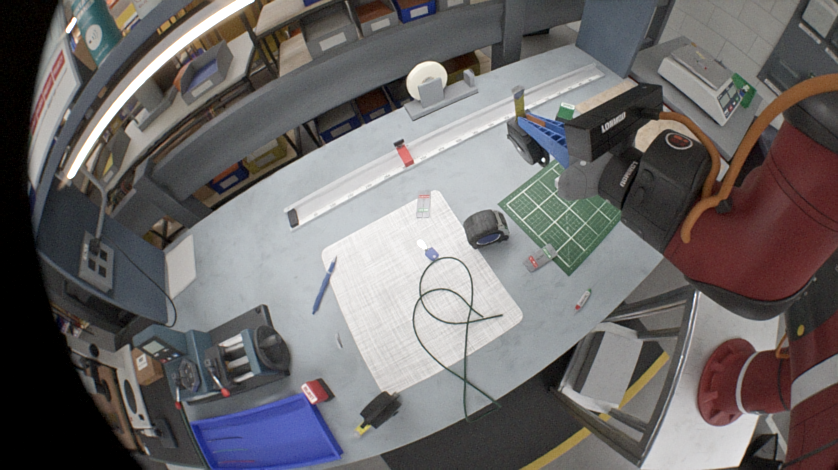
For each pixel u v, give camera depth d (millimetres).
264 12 1044
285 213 543
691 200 169
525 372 399
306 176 629
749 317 124
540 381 1028
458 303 473
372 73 863
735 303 131
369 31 1287
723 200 141
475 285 494
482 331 443
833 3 516
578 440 828
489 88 822
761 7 1081
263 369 298
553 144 301
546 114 760
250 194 589
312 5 978
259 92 648
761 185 118
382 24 1302
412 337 431
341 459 263
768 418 590
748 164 1020
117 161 565
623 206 218
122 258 235
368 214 575
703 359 355
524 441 844
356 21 1329
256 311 395
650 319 1179
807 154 78
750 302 119
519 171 648
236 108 612
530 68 889
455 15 873
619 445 350
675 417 294
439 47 948
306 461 230
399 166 637
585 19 878
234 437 209
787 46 1031
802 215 82
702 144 176
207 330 356
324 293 466
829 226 66
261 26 915
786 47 1042
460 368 403
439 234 553
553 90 805
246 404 281
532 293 487
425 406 357
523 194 609
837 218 61
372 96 1793
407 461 751
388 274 499
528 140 372
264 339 314
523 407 952
